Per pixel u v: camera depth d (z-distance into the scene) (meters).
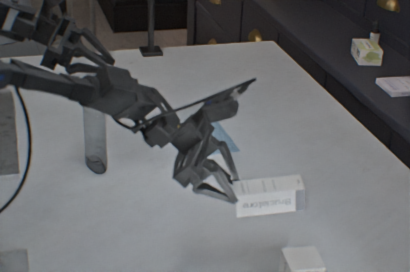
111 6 4.311
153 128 1.017
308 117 1.657
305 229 1.239
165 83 1.805
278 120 1.635
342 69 1.854
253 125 1.606
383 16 2.059
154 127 1.015
